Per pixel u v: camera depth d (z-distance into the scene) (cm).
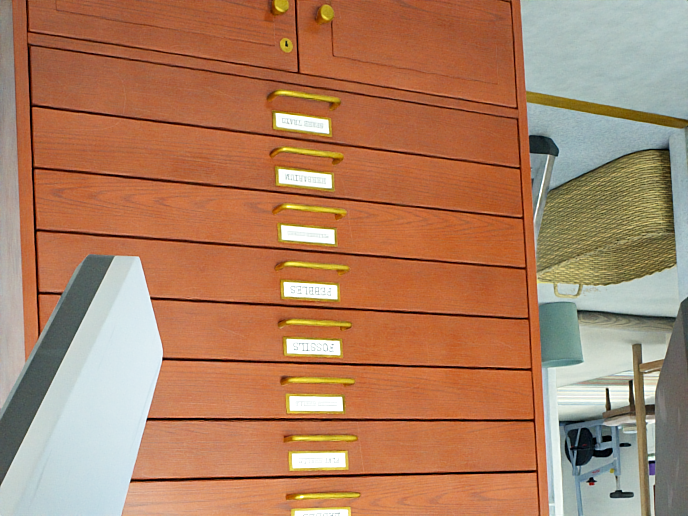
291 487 161.3
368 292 168.4
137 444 15.2
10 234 151.2
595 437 1027.7
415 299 172.1
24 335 144.8
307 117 164.6
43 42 147.3
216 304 157.1
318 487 163.3
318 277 164.6
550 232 316.4
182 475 153.8
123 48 152.3
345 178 167.3
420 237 173.0
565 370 703.6
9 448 12.0
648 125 268.4
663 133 274.5
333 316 165.5
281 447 160.8
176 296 154.4
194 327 155.5
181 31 156.3
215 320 156.9
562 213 311.6
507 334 179.8
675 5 204.9
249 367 159.0
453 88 177.0
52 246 146.8
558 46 221.1
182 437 154.0
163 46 154.9
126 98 152.2
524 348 181.3
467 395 175.8
